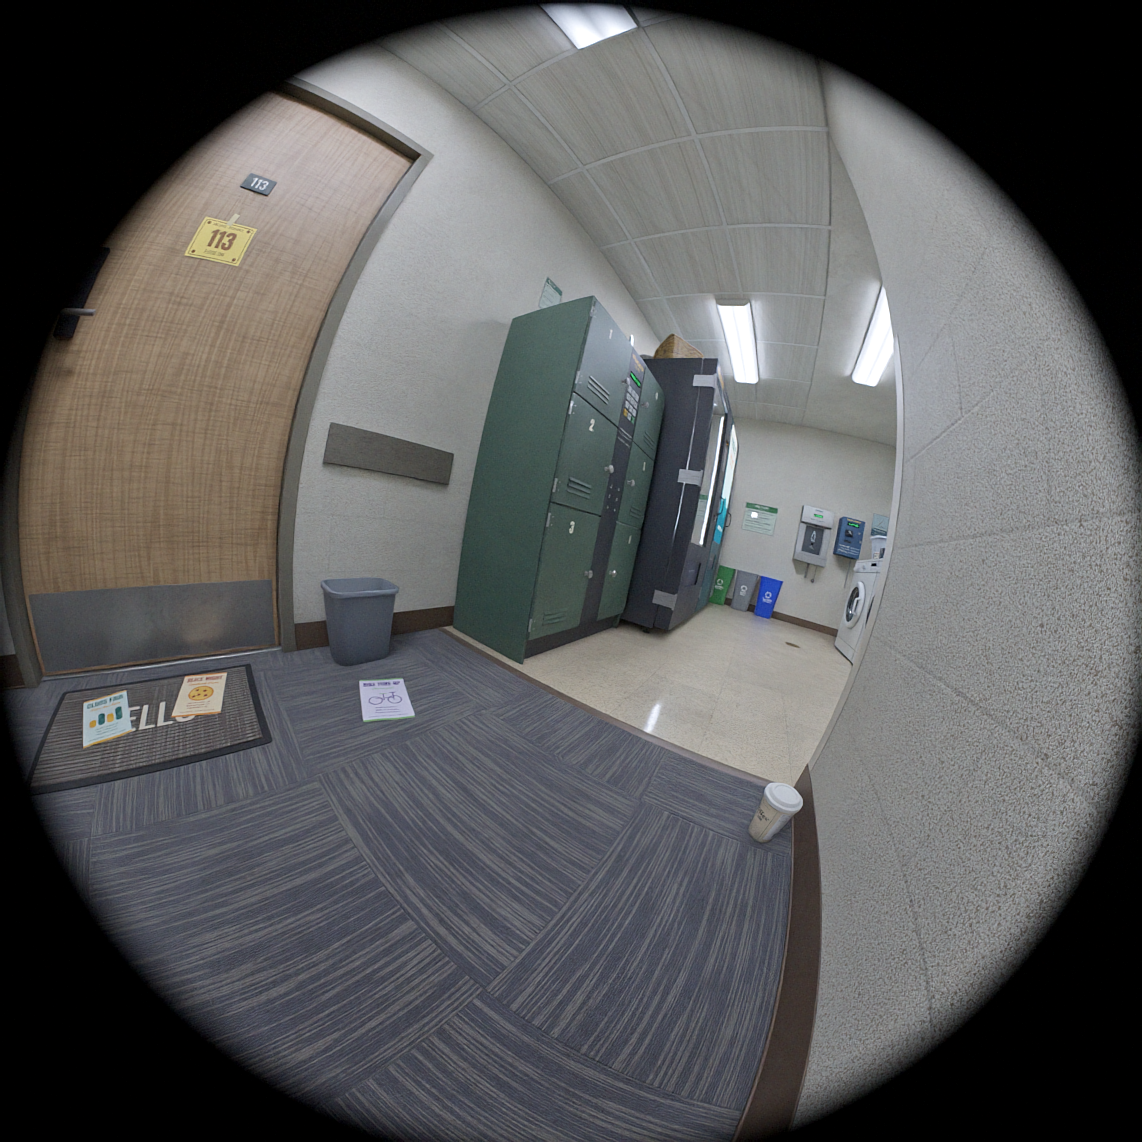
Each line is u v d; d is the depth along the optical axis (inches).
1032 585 4.29
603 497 53.87
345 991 4.98
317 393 27.36
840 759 18.38
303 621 33.86
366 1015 4.26
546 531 43.78
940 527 11.94
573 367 39.72
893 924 4.44
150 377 10.01
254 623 28.77
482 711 33.57
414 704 31.37
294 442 26.97
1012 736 3.85
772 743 34.95
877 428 95.53
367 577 40.02
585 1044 5.25
